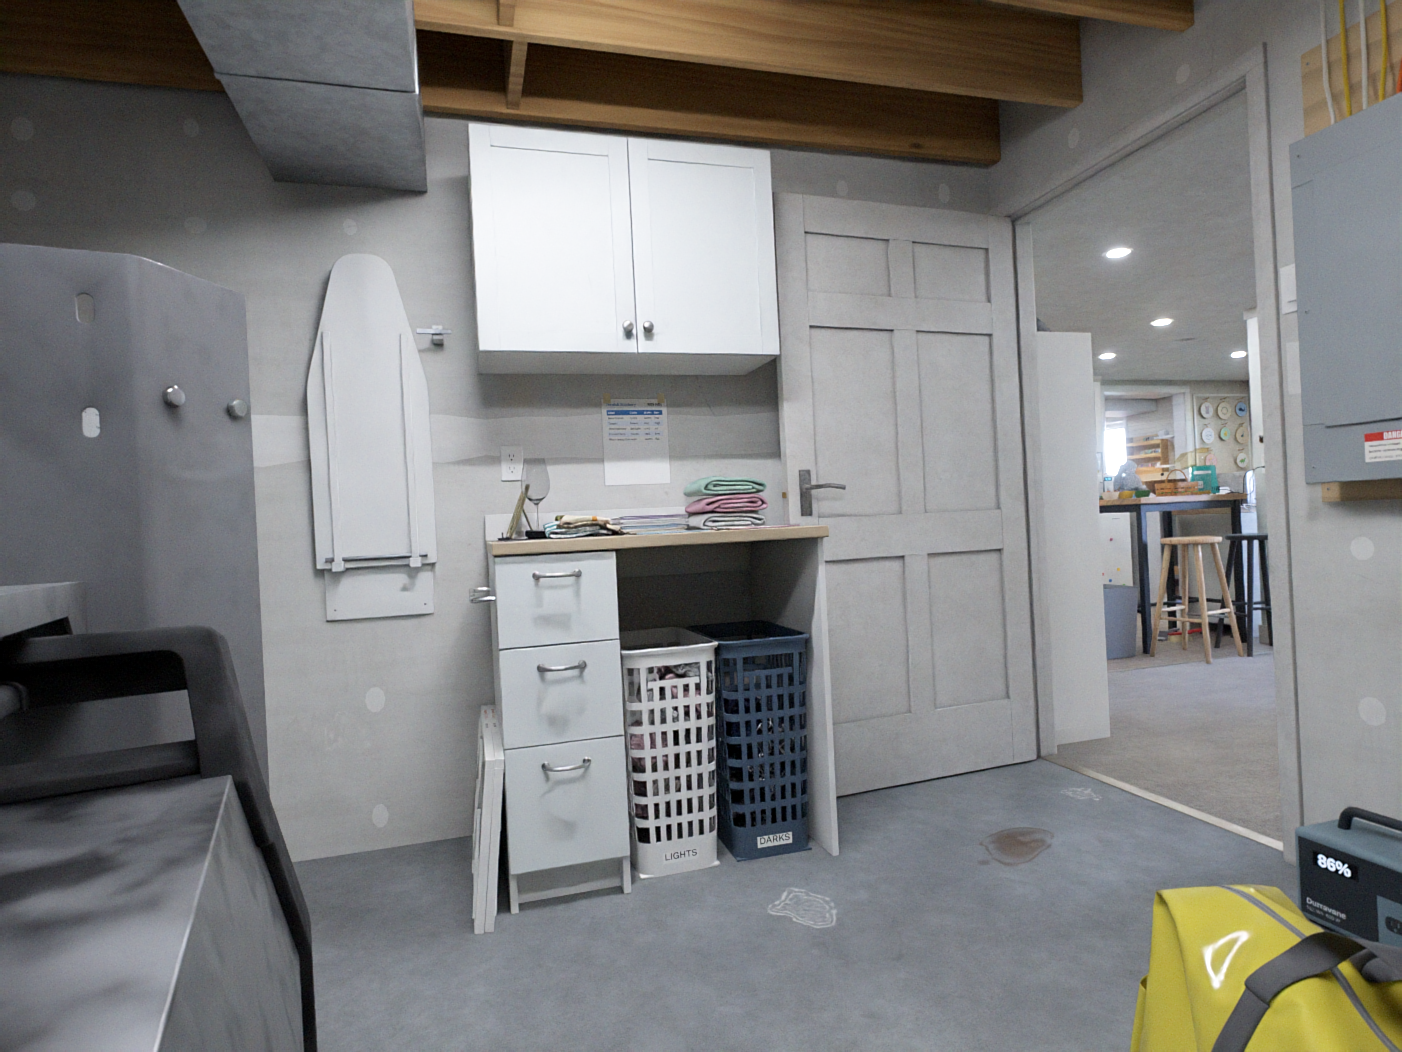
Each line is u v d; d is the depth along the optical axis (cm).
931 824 236.1
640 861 210.5
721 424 269.8
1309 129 186.3
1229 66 204.9
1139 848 212.7
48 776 44.8
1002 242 288.3
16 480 57.2
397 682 239.9
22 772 45.6
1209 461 786.0
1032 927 175.3
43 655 46.6
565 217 224.9
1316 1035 91.9
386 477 235.4
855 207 267.1
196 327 66.0
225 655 51.6
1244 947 107.5
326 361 228.8
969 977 157.7
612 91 252.5
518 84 230.1
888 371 272.2
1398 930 154.4
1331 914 166.5
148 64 216.5
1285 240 194.7
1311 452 180.1
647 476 262.2
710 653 213.8
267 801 51.6
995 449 287.4
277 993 40.5
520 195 221.4
